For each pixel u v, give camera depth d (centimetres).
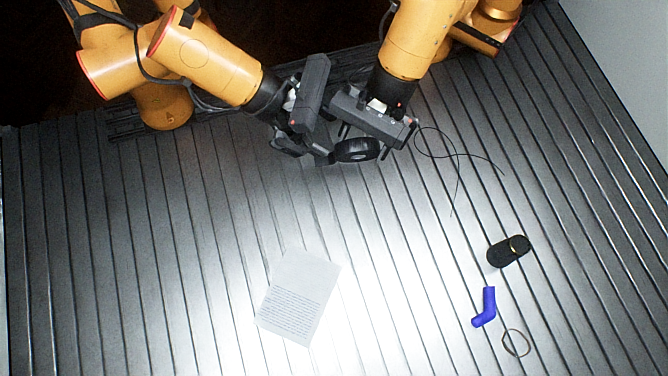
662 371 97.0
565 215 109.9
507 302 101.7
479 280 103.4
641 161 116.2
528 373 96.2
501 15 98.5
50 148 113.1
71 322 97.7
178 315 98.8
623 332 99.9
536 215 110.2
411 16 56.0
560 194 112.0
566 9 133.2
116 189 109.5
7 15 219.6
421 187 111.7
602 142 117.8
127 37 61.6
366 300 101.0
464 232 108.0
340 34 220.4
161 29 54.8
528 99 122.2
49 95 203.3
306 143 68.4
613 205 111.2
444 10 54.6
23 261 102.4
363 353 96.8
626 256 106.4
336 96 61.8
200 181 110.8
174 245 104.8
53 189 109.0
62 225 105.7
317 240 106.0
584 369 96.8
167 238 105.2
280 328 98.3
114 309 98.9
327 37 219.5
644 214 110.5
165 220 106.8
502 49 128.4
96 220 106.4
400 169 113.4
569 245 108.3
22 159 113.1
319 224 107.5
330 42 218.5
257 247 105.0
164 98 103.9
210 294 100.7
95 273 102.9
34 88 204.5
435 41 57.9
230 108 63.7
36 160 111.8
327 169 112.9
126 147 113.8
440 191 111.4
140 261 103.0
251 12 224.2
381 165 113.7
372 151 73.6
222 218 107.4
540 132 118.5
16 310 98.3
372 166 113.5
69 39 215.2
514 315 100.6
